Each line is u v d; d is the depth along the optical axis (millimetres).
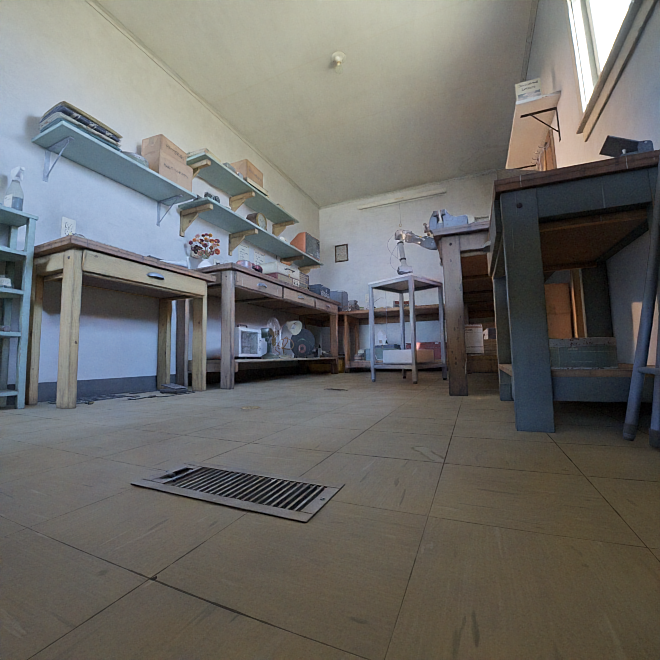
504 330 1456
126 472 608
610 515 406
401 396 1679
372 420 1073
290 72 2565
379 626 249
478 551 344
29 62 1658
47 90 1736
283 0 2016
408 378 2946
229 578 309
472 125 3207
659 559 312
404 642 234
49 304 1715
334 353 3963
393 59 2462
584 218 877
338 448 754
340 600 278
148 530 398
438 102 2904
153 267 1811
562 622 245
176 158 2274
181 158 2322
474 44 2335
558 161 1903
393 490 511
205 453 729
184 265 2010
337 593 287
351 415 1172
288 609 269
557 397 873
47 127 1643
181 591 291
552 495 473
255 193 3039
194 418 1162
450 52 2402
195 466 632
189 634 243
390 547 357
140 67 2276
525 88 1895
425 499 475
